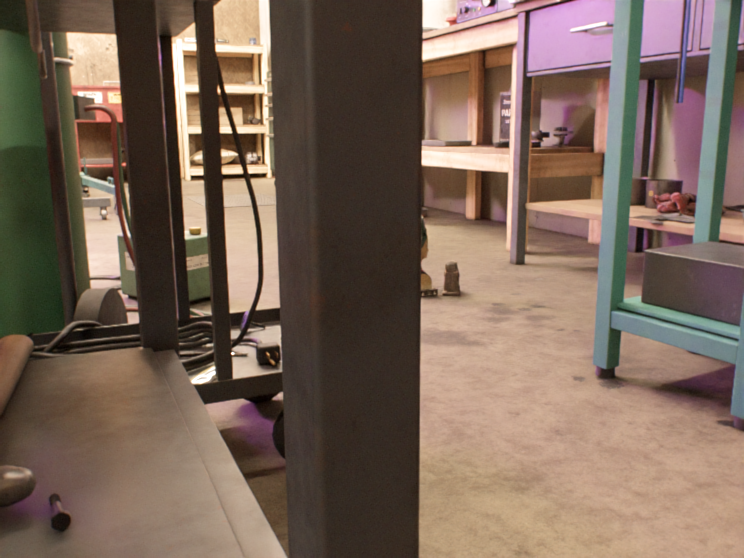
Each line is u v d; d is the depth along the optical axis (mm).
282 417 969
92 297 1203
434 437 1089
